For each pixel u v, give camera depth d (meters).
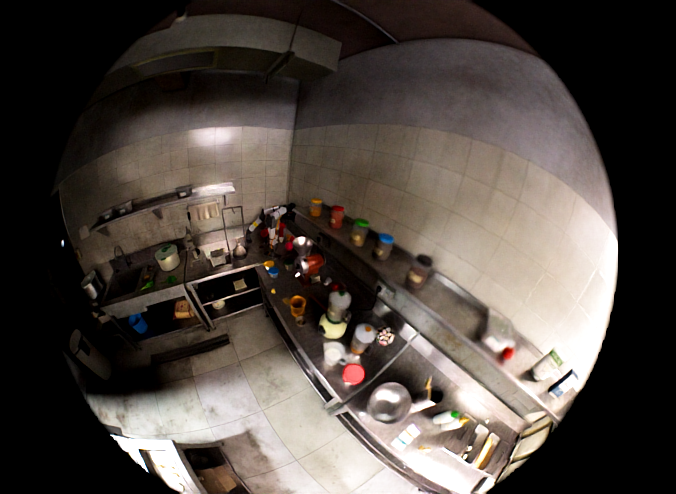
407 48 0.466
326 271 1.672
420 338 0.968
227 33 0.215
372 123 0.915
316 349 0.968
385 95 0.757
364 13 0.257
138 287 0.921
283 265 1.651
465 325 0.558
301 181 1.808
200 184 1.389
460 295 0.729
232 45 0.285
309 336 1.044
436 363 0.870
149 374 0.797
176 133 0.935
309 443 0.830
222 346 1.501
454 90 0.444
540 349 0.296
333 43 0.498
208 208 1.521
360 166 1.110
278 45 0.397
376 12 0.231
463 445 0.309
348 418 0.814
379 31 0.404
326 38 0.458
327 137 1.292
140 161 0.795
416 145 0.749
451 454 0.285
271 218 1.501
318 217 1.347
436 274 0.837
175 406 0.693
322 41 0.467
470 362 0.681
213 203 1.531
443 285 0.795
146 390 0.619
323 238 1.624
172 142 0.957
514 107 0.246
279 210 1.583
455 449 0.308
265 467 0.522
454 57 0.317
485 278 0.613
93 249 0.595
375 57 0.652
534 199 0.341
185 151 1.103
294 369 1.487
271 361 1.513
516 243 0.458
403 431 0.515
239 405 1.010
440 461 0.271
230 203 1.724
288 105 1.474
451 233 0.735
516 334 0.444
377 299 1.243
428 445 0.399
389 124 0.826
